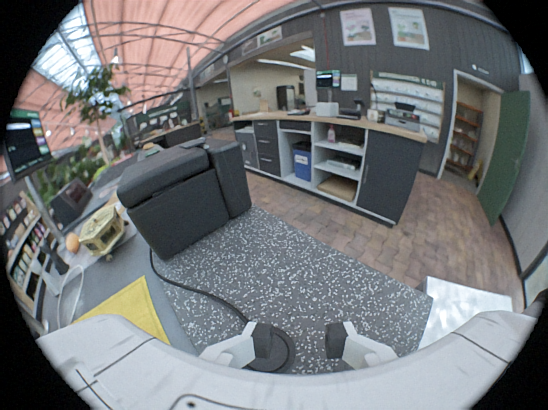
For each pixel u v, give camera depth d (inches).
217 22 100.96
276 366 3.72
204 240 9.52
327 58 94.30
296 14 79.39
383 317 4.75
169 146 143.91
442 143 69.41
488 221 39.44
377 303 5.38
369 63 77.16
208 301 6.13
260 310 5.85
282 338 4.70
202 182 8.25
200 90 276.41
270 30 104.49
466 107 72.80
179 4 52.05
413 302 4.83
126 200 5.30
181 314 5.37
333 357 2.18
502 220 32.69
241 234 9.87
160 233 7.15
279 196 76.70
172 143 145.19
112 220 8.55
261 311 5.81
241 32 125.94
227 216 10.46
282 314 5.66
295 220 61.83
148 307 5.59
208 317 5.44
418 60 51.50
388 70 71.29
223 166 8.89
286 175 82.89
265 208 69.62
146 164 7.22
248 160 95.94
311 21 78.38
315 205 68.78
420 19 27.63
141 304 5.62
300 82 279.56
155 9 44.10
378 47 64.60
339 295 6.11
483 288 18.48
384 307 5.12
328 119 48.61
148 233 6.59
